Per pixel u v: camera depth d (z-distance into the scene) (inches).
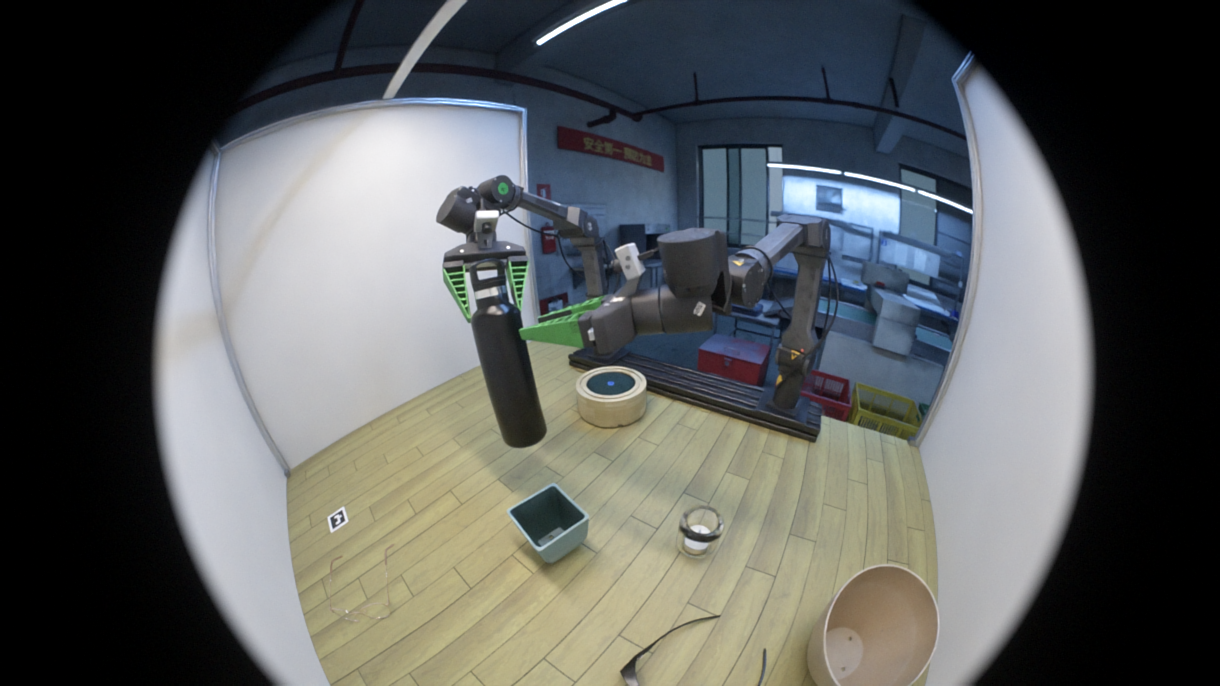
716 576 13.59
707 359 87.91
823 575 11.98
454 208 14.62
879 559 11.43
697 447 23.83
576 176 118.24
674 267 10.61
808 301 20.16
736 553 14.78
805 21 30.10
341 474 18.64
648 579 13.85
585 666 9.13
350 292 21.81
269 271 12.39
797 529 15.47
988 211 6.99
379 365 26.87
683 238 10.12
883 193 106.14
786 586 12.07
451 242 30.77
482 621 10.76
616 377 29.16
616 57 76.66
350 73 21.02
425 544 14.66
